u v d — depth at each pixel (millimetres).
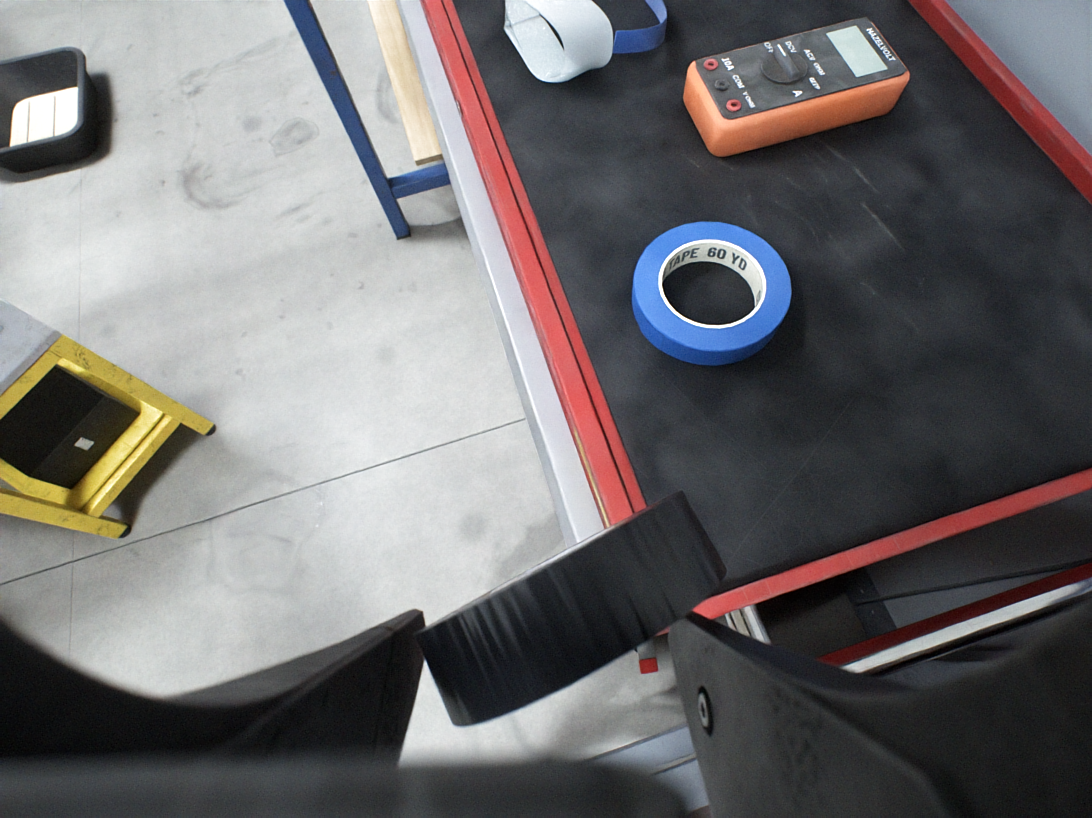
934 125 520
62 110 1923
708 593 109
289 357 1518
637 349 446
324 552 1310
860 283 459
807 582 358
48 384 1230
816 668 83
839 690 68
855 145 516
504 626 101
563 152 531
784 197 497
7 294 1643
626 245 486
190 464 1412
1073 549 651
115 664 1240
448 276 1595
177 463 1415
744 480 401
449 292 1574
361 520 1335
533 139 539
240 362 1519
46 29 2101
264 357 1522
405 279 1598
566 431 464
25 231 1732
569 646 98
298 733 74
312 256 1646
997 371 424
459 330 1524
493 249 540
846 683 74
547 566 101
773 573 376
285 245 1666
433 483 1361
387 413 1440
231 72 1969
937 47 558
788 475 401
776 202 495
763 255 446
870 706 60
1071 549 653
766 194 499
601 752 1129
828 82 493
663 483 403
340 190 1739
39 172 1825
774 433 414
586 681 1179
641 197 505
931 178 497
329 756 83
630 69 569
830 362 434
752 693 88
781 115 488
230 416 1458
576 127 542
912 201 488
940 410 414
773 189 501
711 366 437
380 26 1717
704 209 497
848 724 62
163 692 1213
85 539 1352
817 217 487
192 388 1495
